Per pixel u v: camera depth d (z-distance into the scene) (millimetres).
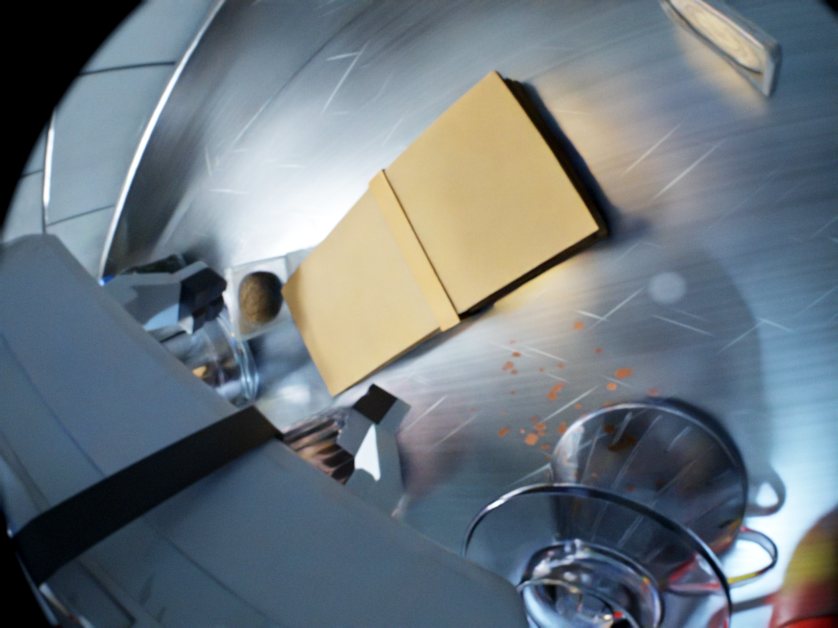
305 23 183
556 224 169
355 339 254
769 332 152
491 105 164
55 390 67
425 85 193
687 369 176
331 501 93
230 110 240
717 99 130
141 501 60
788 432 158
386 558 90
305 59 223
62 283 83
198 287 127
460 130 175
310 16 178
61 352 73
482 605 92
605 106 156
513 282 193
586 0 138
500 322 219
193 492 76
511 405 232
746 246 146
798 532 165
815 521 159
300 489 91
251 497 83
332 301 255
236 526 77
